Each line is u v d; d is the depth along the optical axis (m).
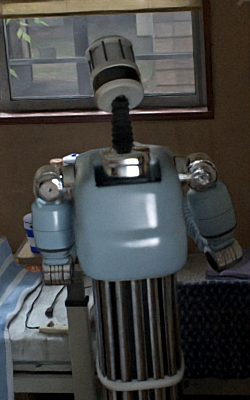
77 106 4.611
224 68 4.404
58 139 4.604
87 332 3.713
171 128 4.518
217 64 4.403
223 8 4.326
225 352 3.702
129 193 2.894
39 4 4.457
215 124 4.485
